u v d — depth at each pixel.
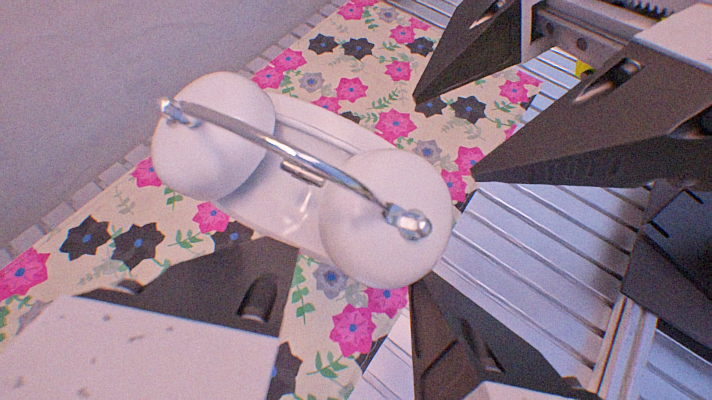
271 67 0.555
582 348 0.363
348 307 0.371
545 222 0.435
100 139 0.542
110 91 0.511
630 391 0.319
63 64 0.440
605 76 0.101
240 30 0.652
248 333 0.062
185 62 0.591
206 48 0.611
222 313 0.067
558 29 0.137
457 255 0.409
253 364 0.058
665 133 0.083
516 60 0.161
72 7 0.413
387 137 0.493
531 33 0.153
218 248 0.401
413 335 0.111
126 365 0.051
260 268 0.088
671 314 0.350
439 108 0.525
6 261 0.385
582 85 0.103
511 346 0.092
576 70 0.157
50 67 0.430
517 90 0.550
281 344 0.353
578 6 0.129
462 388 0.078
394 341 0.359
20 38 0.389
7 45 0.383
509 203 0.447
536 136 0.107
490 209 0.442
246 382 0.055
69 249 0.394
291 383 0.336
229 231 0.412
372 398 0.333
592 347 0.364
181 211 0.423
